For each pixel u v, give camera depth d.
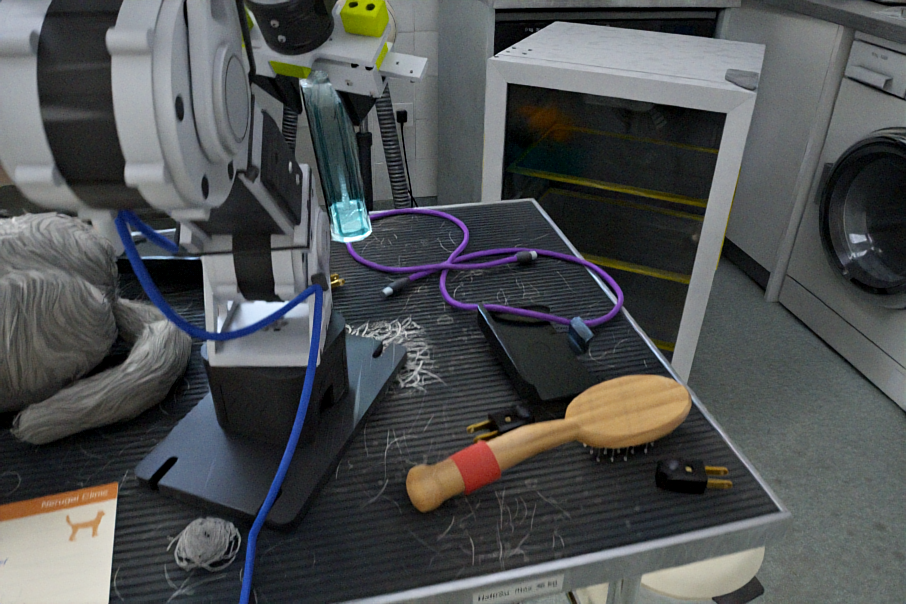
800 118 1.936
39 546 0.431
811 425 1.693
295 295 0.465
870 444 1.635
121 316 0.587
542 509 0.471
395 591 0.414
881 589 1.289
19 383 0.510
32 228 0.538
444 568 0.428
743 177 2.225
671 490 0.481
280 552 0.435
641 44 1.426
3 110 0.216
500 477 0.473
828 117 1.870
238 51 0.259
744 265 2.353
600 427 0.495
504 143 1.355
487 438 0.517
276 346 0.477
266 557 0.433
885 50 1.644
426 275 0.734
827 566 1.337
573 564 0.431
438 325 0.658
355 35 0.525
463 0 1.928
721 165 1.201
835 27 1.763
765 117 2.084
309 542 0.443
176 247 0.415
